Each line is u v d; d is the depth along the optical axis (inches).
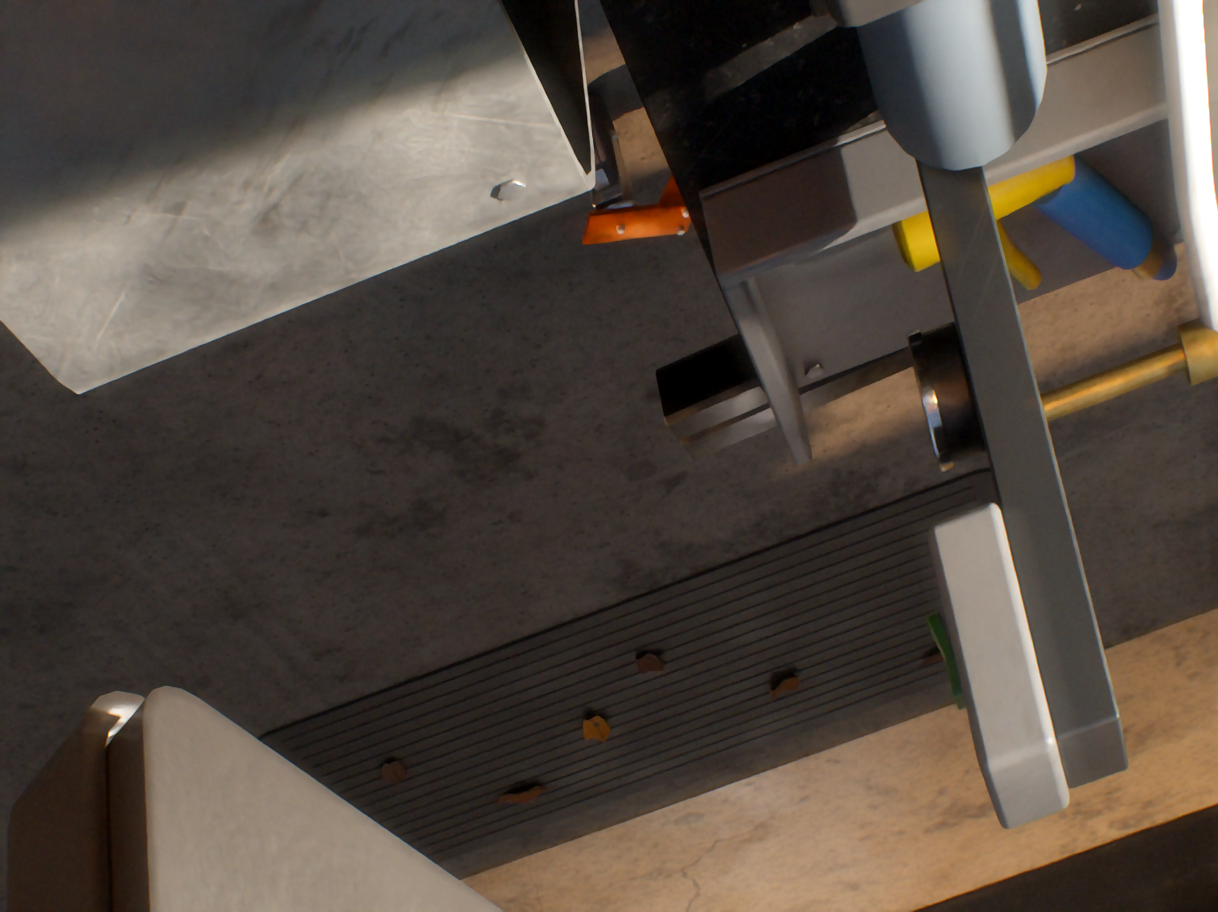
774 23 48.85
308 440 104.54
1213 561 139.57
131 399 98.57
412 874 4.14
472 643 124.91
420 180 38.84
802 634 133.49
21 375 95.25
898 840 166.61
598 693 133.46
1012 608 44.44
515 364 103.48
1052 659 44.40
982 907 183.71
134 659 117.44
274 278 40.10
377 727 130.22
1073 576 44.74
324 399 102.12
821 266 56.55
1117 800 171.11
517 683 129.70
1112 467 125.93
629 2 47.22
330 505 109.64
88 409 98.41
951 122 44.62
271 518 109.33
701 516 119.29
